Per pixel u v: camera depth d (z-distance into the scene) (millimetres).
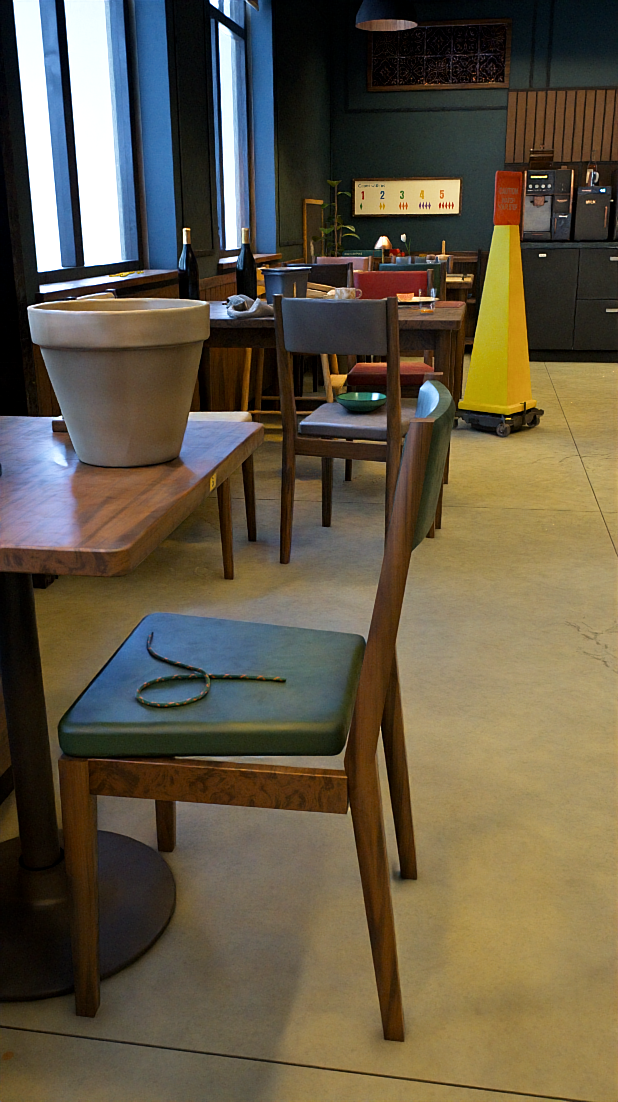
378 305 2894
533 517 3779
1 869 1704
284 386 3126
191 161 4393
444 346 3428
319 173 7664
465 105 7967
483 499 4028
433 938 1569
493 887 1688
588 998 1446
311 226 7358
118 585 3107
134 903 1622
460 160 8100
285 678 1394
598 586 3065
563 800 1939
